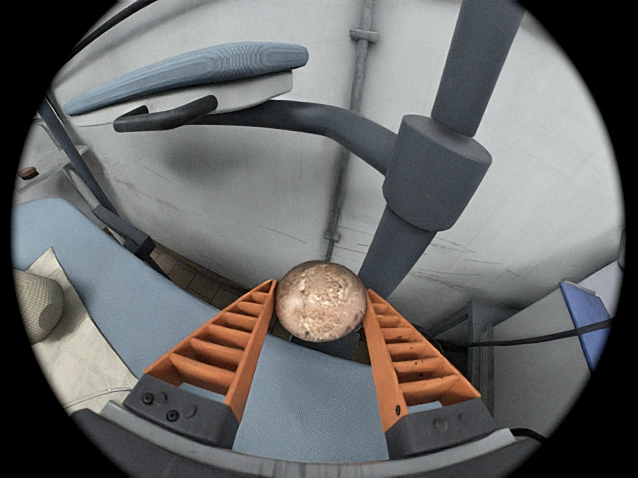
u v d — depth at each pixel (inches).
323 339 3.62
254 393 4.63
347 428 4.09
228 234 27.29
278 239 24.01
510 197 10.70
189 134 16.22
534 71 5.05
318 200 17.78
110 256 6.88
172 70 3.35
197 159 18.48
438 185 3.01
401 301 25.61
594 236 8.32
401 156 3.35
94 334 4.44
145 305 5.81
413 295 23.71
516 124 7.42
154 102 4.53
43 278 3.76
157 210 31.20
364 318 4.11
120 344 4.59
